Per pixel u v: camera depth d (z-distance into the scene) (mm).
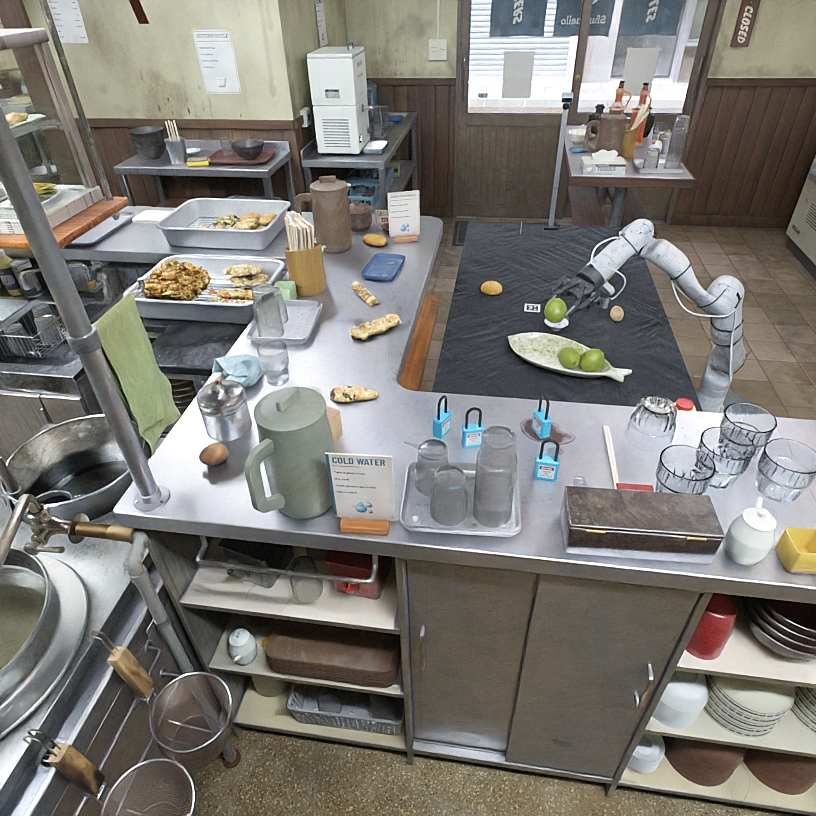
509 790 1527
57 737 1040
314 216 1876
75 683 1110
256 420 915
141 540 1084
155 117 3352
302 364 1408
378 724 1500
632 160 2828
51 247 764
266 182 3090
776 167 4245
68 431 1592
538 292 2110
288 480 958
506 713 1378
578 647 1127
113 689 1095
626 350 1794
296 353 1448
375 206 3667
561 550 956
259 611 1223
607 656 1130
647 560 936
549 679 1214
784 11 3701
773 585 899
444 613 1164
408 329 1528
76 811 970
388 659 1352
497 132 4414
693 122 4154
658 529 897
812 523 988
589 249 2401
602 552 937
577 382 1667
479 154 4530
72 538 1096
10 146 689
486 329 1912
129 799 1087
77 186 1858
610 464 1108
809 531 919
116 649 1032
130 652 1052
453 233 4559
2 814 948
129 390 971
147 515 1037
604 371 1660
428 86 4268
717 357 2018
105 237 2077
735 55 3878
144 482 1023
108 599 1226
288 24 3075
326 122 3344
